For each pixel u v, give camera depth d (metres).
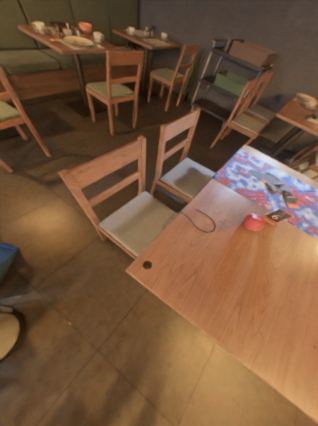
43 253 1.110
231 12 1.992
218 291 0.506
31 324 0.900
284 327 0.484
